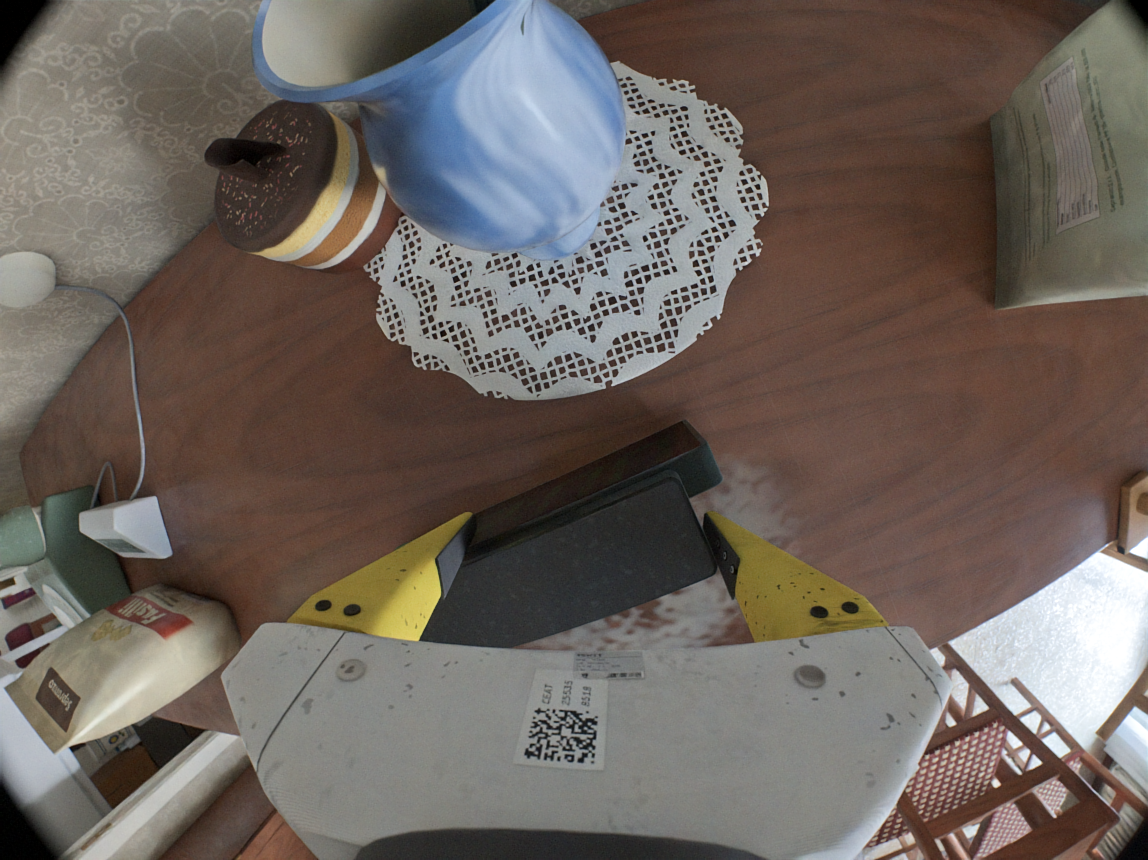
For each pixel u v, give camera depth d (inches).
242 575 11.15
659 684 2.63
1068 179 4.30
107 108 4.34
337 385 9.78
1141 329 6.73
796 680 2.52
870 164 7.65
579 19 7.94
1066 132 4.02
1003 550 8.30
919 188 7.55
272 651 2.67
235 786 41.81
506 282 8.92
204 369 10.35
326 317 9.60
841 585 3.97
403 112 3.08
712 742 2.11
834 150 7.72
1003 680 41.17
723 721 2.26
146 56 4.00
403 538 10.08
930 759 25.43
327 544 10.44
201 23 4.19
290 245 6.83
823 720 2.13
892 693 2.22
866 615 3.38
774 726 2.16
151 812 27.65
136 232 8.36
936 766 25.54
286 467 10.31
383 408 9.70
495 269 8.91
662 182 8.30
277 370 9.97
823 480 8.73
